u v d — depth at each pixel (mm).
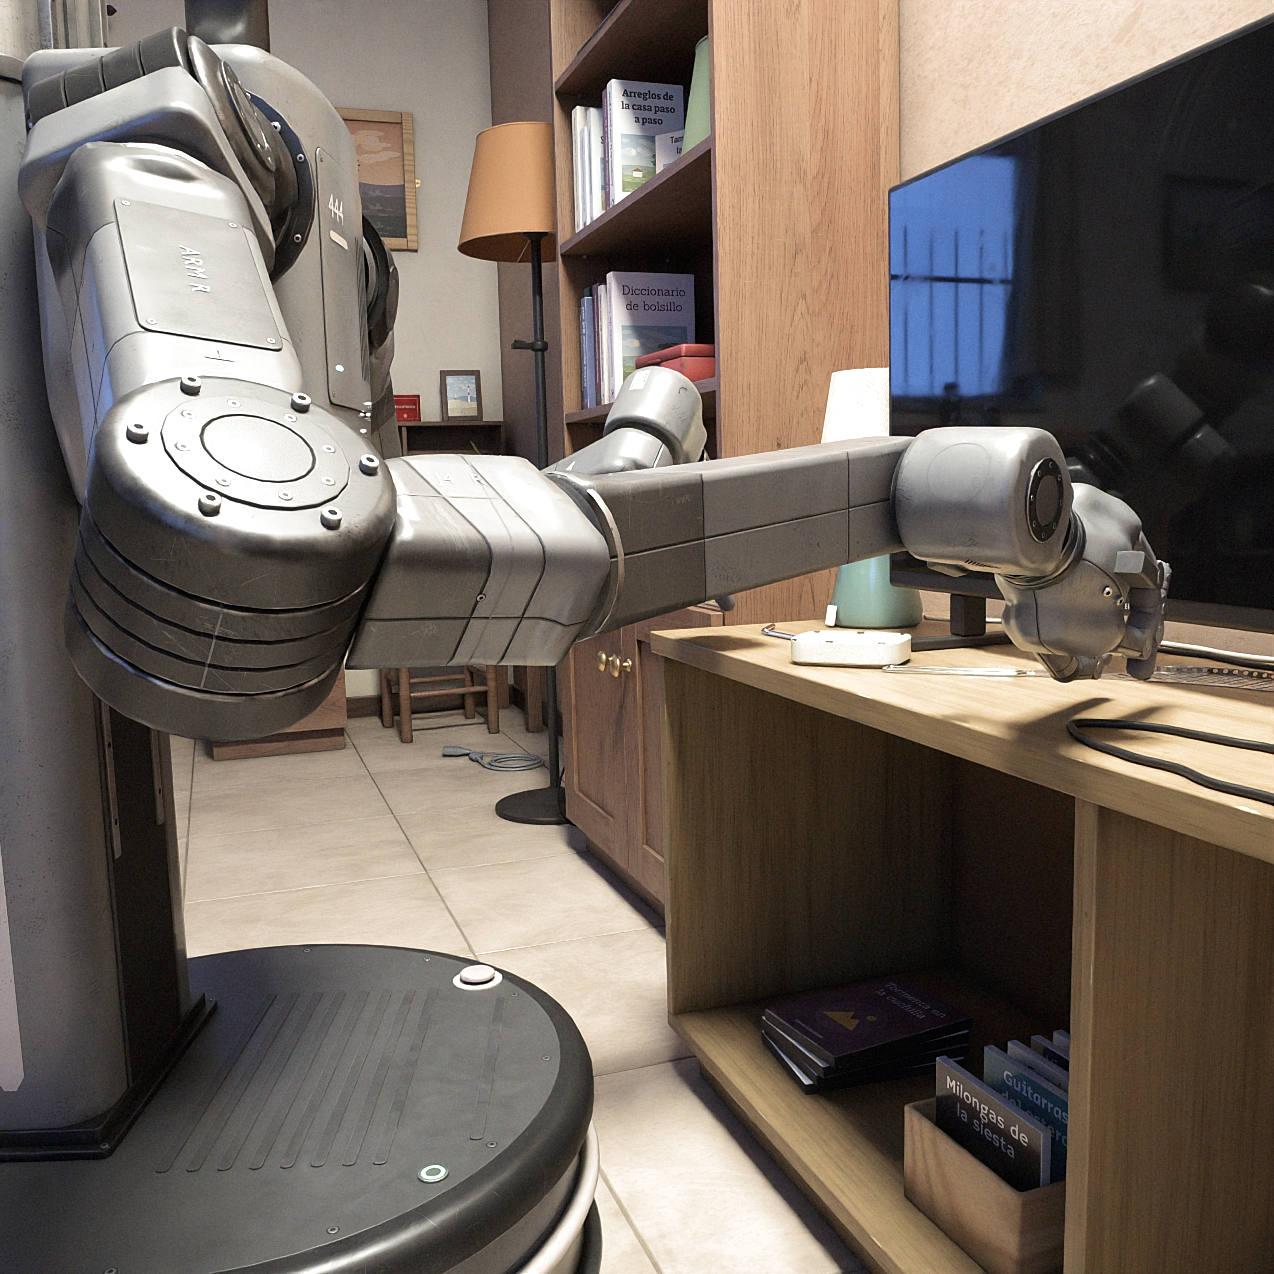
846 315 1650
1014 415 1089
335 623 425
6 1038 845
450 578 453
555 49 2228
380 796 2910
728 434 1610
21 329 799
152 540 379
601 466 1067
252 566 383
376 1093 931
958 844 1566
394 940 1961
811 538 638
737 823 1472
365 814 2748
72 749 845
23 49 804
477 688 3604
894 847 1553
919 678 1030
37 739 825
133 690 416
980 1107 1013
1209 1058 777
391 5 3753
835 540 655
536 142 2456
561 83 2190
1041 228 1036
